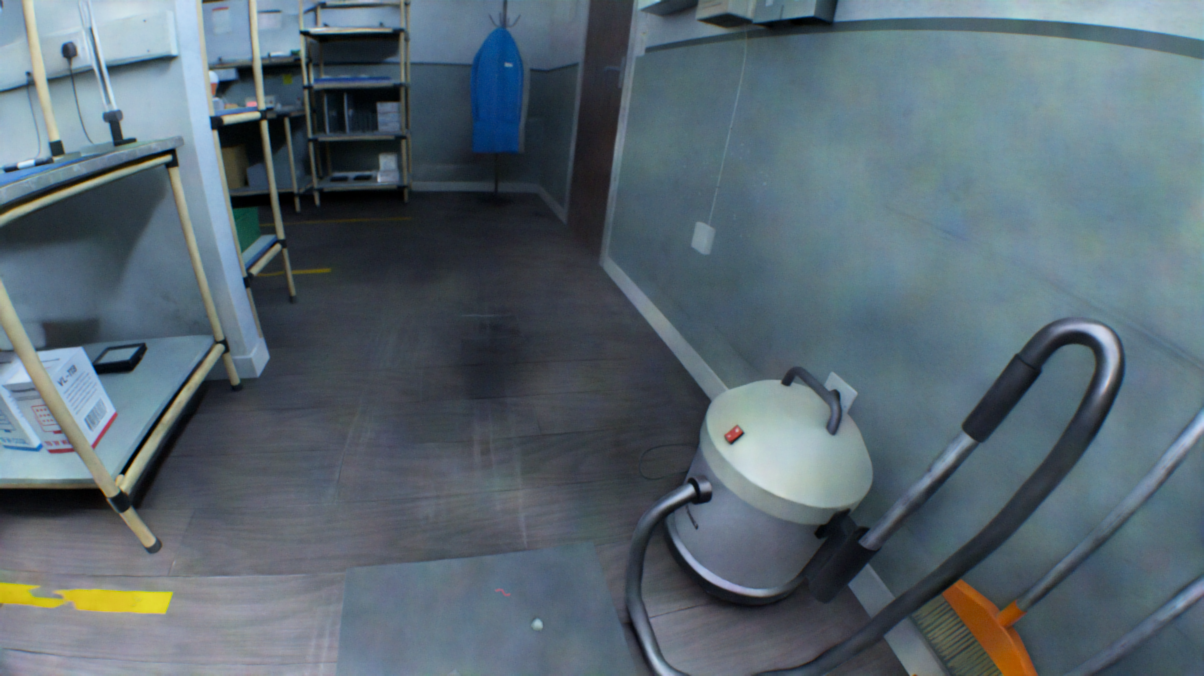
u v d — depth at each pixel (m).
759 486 0.620
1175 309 0.299
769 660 0.709
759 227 1.123
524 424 1.224
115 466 0.678
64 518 0.734
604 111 2.185
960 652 0.578
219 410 1.124
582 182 2.648
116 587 0.648
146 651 0.572
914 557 0.698
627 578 0.754
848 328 0.861
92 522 0.747
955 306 0.618
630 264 2.014
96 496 0.805
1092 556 0.394
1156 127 0.282
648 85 1.663
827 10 0.741
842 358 0.883
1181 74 0.234
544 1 3.026
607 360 1.551
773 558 0.682
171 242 0.985
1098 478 0.398
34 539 0.669
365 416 1.182
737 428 0.670
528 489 1.029
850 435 0.638
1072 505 0.431
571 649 0.714
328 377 1.313
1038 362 0.374
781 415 0.653
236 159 2.792
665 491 1.059
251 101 2.707
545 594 0.802
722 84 1.191
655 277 1.773
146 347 0.998
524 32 3.145
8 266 0.846
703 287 1.428
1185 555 0.276
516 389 1.358
